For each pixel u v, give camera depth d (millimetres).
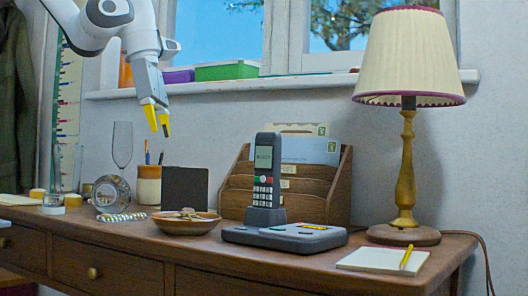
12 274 1703
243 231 777
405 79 770
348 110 1088
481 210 929
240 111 1244
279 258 691
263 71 1450
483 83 930
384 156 1042
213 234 872
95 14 1002
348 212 1024
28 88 1621
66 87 1647
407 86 767
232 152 1255
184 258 755
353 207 1078
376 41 821
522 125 887
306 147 1055
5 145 1699
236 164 1122
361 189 1069
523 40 885
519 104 891
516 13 891
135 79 1032
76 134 1607
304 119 1147
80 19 1028
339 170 986
